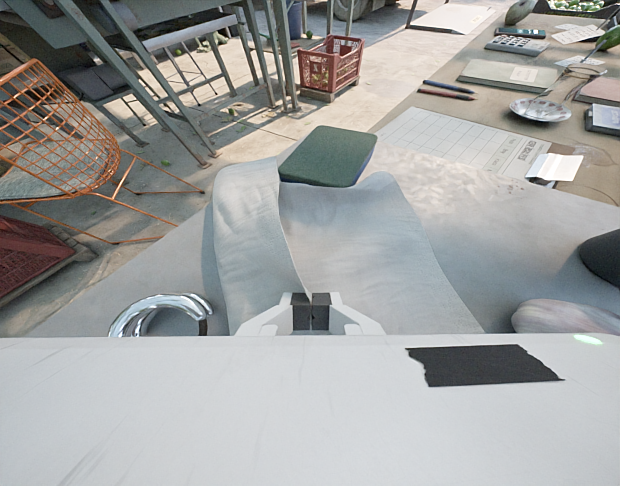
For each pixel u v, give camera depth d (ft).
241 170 0.565
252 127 5.417
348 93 6.290
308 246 0.496
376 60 7.593
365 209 0.563
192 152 4.149
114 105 6.228
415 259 0.483
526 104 1.361
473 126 1.266
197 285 0.467
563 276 0.458
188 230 0.548
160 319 0.429
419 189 0.608
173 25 4.029
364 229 0.504
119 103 6.288
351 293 0.384
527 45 1.870
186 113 3.740
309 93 6.042
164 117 3.377
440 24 9.245
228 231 0.420
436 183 0.620
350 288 0.391
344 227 0.529
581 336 0.183
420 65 7.265
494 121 1.320
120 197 4.171
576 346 0.168
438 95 1.516
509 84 1.522
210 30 3.764
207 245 0.522
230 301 0.395
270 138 5.136
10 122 1.560
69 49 3.543
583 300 0.430
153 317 0.432
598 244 0.445
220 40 8.732
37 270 2.955
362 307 0.373
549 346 0.168
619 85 1.446
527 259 0.482
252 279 0.385
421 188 0.610
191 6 3.240
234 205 0.463
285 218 0.558
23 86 5.867
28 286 2.929
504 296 0.438
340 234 0.509
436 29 9.089
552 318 0.325
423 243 0.499
